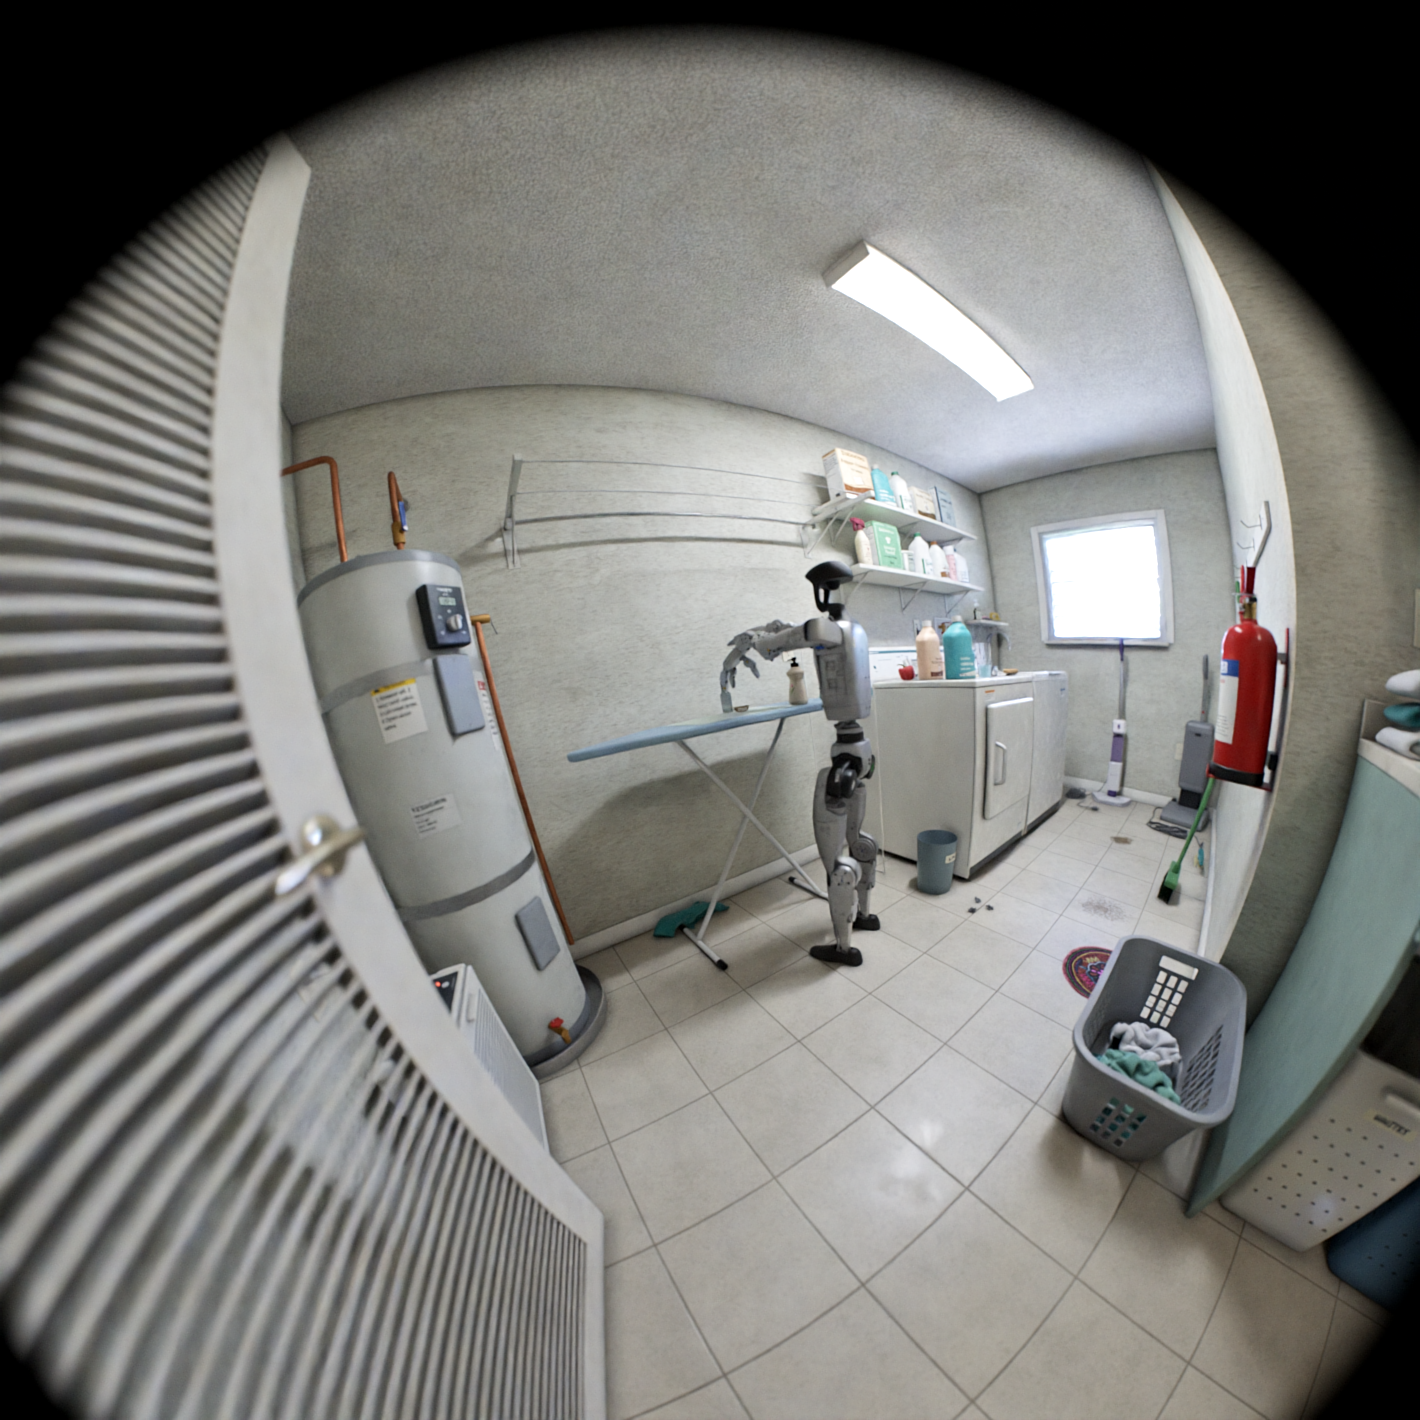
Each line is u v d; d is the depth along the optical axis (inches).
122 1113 3.10
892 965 52.81
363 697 29.00
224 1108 5.82
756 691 70.74
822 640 38.36
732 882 79.58
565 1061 46.63
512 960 42.76
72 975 2.88
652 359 37.05
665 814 69.67
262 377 4.99
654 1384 15.63
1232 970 21.00
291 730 10.91
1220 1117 12.36
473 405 35.27
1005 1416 8.15
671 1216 28.47
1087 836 70.81
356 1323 6.34
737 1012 51.27
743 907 75.41
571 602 52.75
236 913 8.17
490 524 43.82
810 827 85.61
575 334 29.17
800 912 70.13
